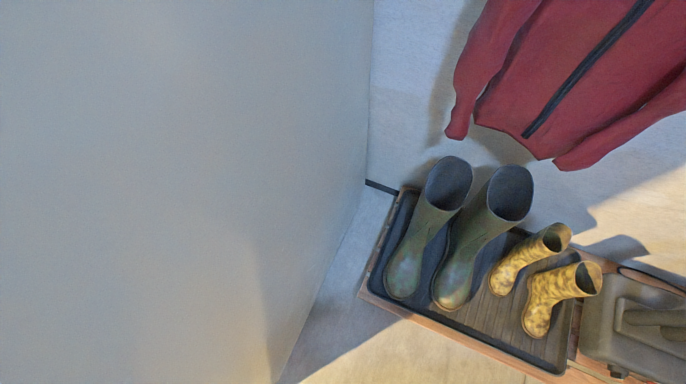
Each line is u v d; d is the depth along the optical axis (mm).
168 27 175
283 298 630
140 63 168
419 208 719
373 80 705
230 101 248
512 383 939
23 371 174
